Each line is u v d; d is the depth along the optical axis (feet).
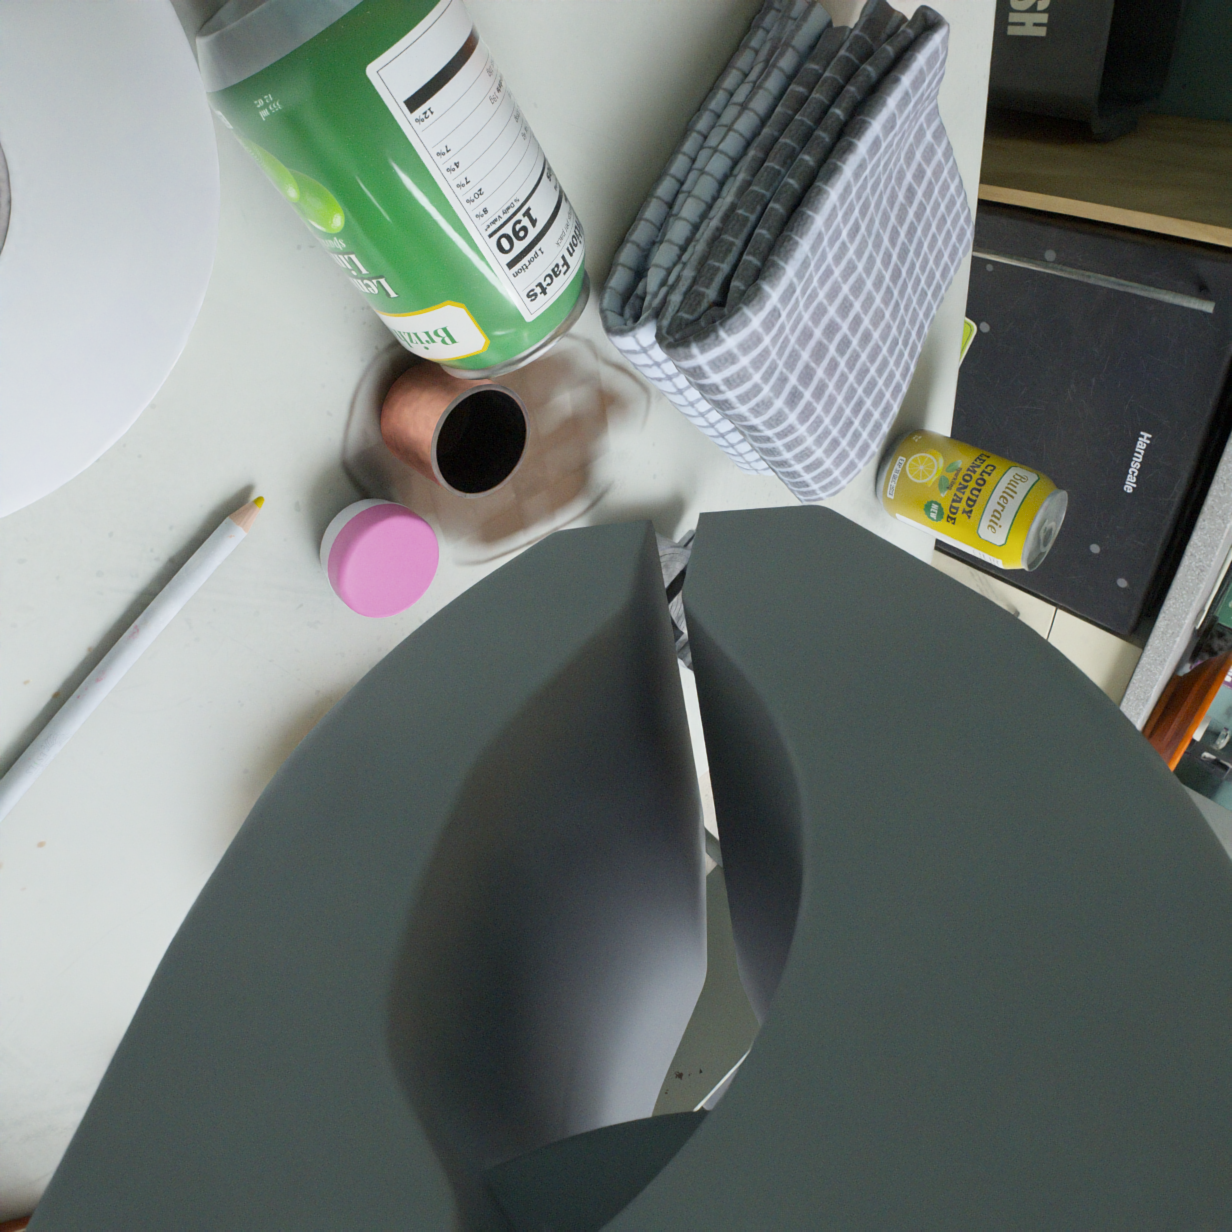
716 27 0.942
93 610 0.757
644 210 0.986
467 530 1.051
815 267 0.919
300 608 0.930
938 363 1.732
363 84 0.521
